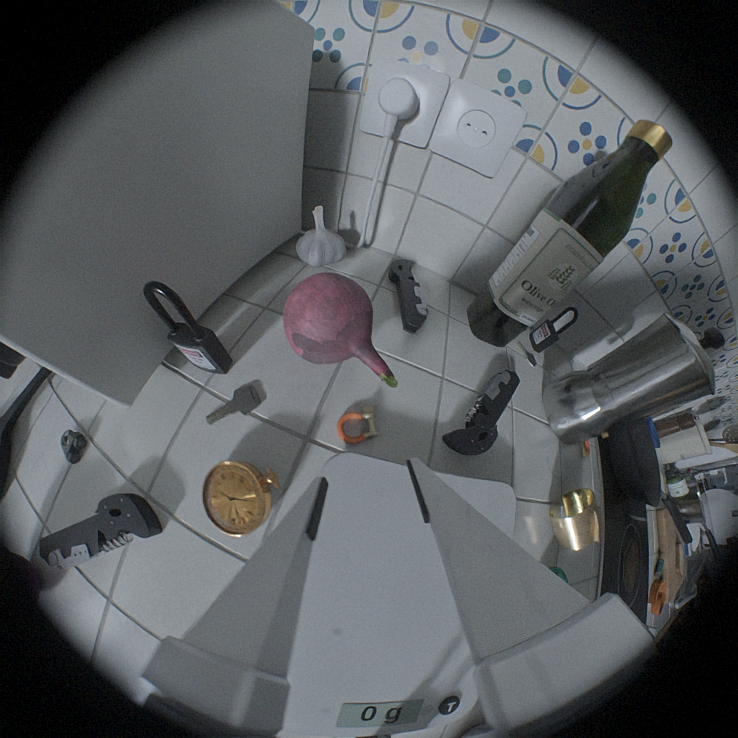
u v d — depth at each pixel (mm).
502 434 178
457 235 226
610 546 122
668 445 225
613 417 128
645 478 178
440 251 254
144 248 70
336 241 209
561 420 182
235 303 180
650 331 92
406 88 84
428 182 181
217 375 143
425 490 63
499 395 182
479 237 218
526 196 151
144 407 111
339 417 152
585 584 100
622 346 125
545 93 58
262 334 171
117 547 53
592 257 104
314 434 142
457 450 156
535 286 150
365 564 92
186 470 103
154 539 72
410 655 60
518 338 267
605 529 135
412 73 80
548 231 117
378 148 160
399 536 104
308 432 142
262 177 127
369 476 120
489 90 77
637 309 167
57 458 58
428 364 197
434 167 164
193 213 90
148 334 97
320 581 81
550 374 250
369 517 107
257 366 155
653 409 91
